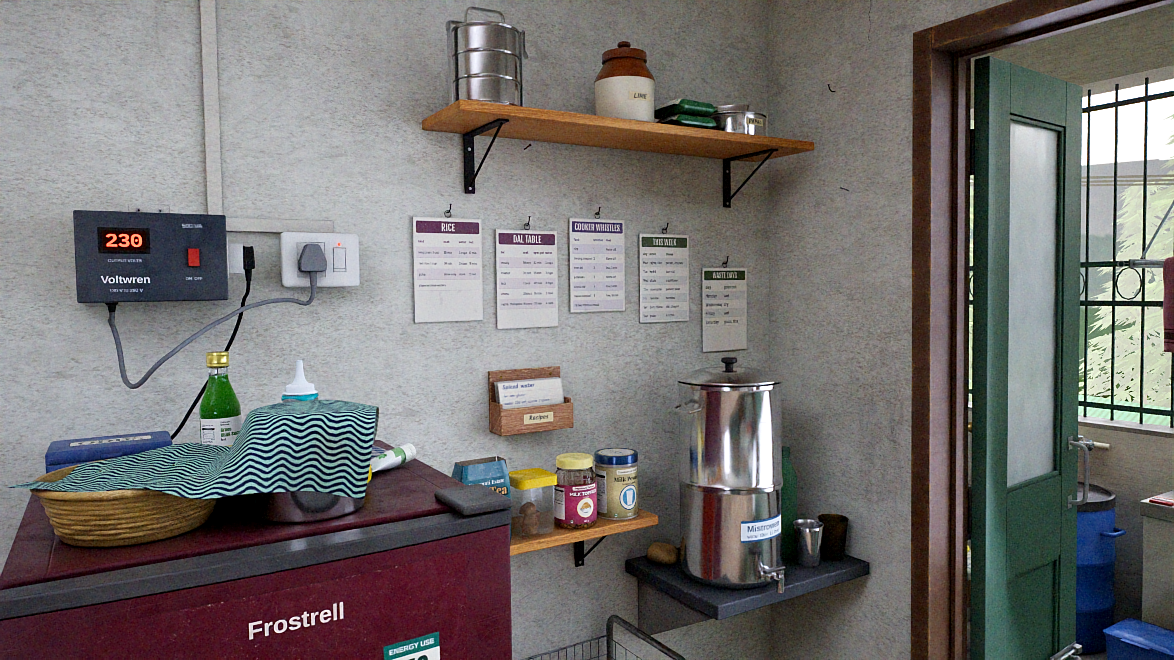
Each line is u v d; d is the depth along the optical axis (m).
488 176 1.633
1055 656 1.938
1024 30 1.520
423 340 1.570
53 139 1.240
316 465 0.948
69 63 1.248
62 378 1.255
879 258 1.765
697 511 1.665
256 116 1.395
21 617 0.739
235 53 1.374
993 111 1.686
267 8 1.399
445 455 1.602
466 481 1.456
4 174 1.208
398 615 0.922
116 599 0.774
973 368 1.724
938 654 1.703
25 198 1.223
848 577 1.764
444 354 1.594
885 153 1.741
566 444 1.752
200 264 1.260
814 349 1.937
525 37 1.668
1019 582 1.840
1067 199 1.914
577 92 1.739
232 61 1.372
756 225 2.033
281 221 1.413
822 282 1.908
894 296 1.735
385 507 1.014
